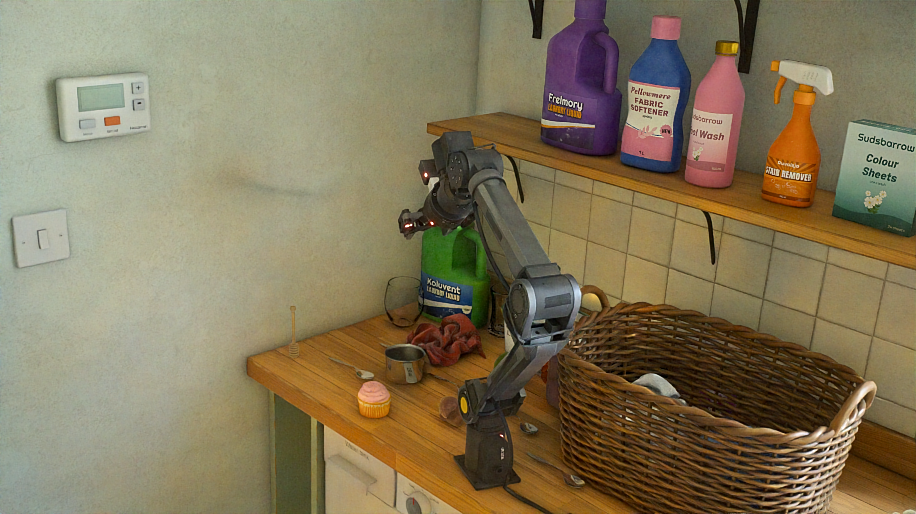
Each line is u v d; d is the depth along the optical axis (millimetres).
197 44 1681
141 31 1603
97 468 1775
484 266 2087
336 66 1905
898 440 1633
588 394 1509
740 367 1673
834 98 1612
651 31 1661
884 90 1551
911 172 1395
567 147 1824
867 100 1574
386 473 1781
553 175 2079
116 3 1560
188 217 1764
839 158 1627
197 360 1866
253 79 1780
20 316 1592
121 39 1582
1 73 1465
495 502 1511
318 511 1974
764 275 1764
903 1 1502
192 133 1722
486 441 1543
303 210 1947
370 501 1850
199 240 1794
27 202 1548
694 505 1428
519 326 1339
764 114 1708
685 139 1835
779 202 1549
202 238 1797
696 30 1771
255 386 1986
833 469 1430
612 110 1776
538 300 1316
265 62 1788
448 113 2160
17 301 1581
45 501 1719
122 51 1589
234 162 1801
